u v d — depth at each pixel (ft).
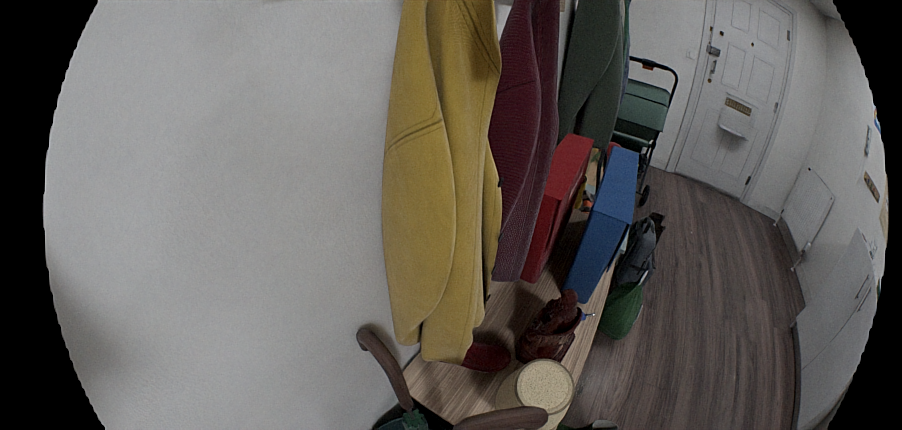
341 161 0.783
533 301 2.020
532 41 0.860
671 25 5.210
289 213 0.678
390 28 0.732
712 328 3.272
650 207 5.992
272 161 0.586
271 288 0.681
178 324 0.411
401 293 0.889
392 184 0.687
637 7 5.492
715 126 5.876
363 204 0.927
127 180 0.258
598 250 1.639
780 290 3.456
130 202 0.274
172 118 0.326
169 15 0.215
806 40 2.148
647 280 3.890
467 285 0.879
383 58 0.764
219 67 0.380
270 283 0.674
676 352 3.100
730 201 6.277
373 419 1.529
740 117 5.197
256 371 0.666
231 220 0.526
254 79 0.465
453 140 0.615
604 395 2.807
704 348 3.029
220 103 0.416
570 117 2.434
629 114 4.616
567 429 2.384
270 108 0.530
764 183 5.412
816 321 1.780
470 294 0.910
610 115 2.343
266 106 0.519
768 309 3.205
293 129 0.607
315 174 0.717
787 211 4.589
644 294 4.034
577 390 2.916
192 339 0.450
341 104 0.707
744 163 5.693
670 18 5.109
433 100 0.535
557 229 1.926
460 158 0.642
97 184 0.180
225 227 0.514
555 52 0.906
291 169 0.643
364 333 1.001
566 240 2.547
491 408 1.393
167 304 0.382
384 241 0.851
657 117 4.336
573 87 2.301
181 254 0.414
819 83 2.446
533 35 0.876
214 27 0.325
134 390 0.221
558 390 0.931
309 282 0.810
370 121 0.824
